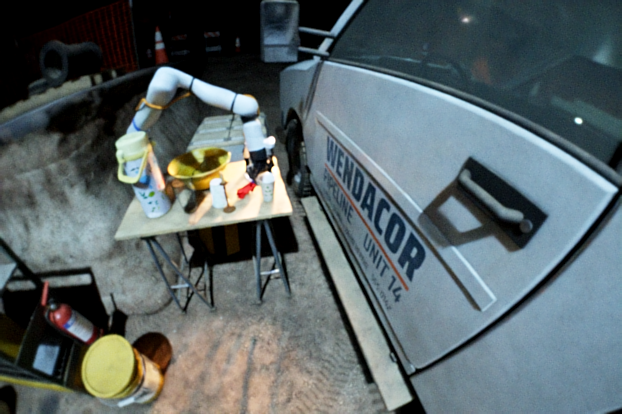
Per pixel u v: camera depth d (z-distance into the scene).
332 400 0.989
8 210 0.838
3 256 0.877
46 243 0.983
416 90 0.492
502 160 0.319
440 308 0.518
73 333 0.728
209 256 1.619
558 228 0.233
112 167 1.382
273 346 1.219
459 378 0.438
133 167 0.711
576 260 0.205
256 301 1.430
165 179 1.094
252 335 1.262
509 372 0.303
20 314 0.956
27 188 0.833
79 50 1.171
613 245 0.151
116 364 0.712
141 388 0.758
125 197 1.436
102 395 0.583
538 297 0.266
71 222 1.055
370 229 0.863
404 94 0.539
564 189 0.219
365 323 0.972
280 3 0.788
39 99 1.040
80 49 1.184
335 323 1.355
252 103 0.745
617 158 0.150
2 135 0.621
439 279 0.519
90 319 1.135
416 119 0.519
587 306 0.182
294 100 1.802
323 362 1.158
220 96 0.703
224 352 1.158
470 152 0.385
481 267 0.390
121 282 1.214
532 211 0.271
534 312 0.270
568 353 0.197
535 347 0.259
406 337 0.682
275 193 1.052
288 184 2.570
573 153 0.203
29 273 0.615
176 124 2.859
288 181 2.619
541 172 0.252
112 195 1.310
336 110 0.996
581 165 0.192
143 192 0.786
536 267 0.272
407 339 0.677
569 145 0.208
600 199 0.167
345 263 1.246
